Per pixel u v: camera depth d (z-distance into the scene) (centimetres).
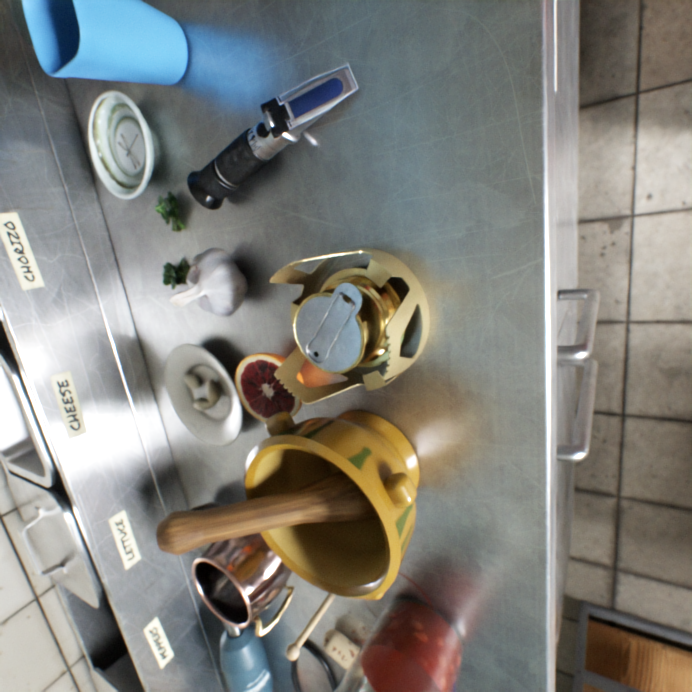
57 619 66.6
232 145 32.2
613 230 96.9
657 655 117.3
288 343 39.7
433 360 32.3
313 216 33.8
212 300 37.2
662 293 95.8
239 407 43.9
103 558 49.9
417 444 35.6
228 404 46.7
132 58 31.0
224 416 47.8
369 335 28.7
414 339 32.6
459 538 36.4
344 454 28.2
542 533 32.1
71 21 31.6
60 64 31.2
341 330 28.7
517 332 28.4
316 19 28.6
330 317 29.0
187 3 33.6
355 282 30.8
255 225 37.2
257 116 33.6
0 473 59.7
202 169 34.8
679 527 109.7
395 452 32.8
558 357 38.0
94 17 27.7
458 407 32.5
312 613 52.1
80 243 46.6
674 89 84.0
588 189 96.8
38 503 52.0
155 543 55.8
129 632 53.0
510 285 27.6
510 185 25.7
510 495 32.5
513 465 31.6
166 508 57.1
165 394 53.7
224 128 35.7
